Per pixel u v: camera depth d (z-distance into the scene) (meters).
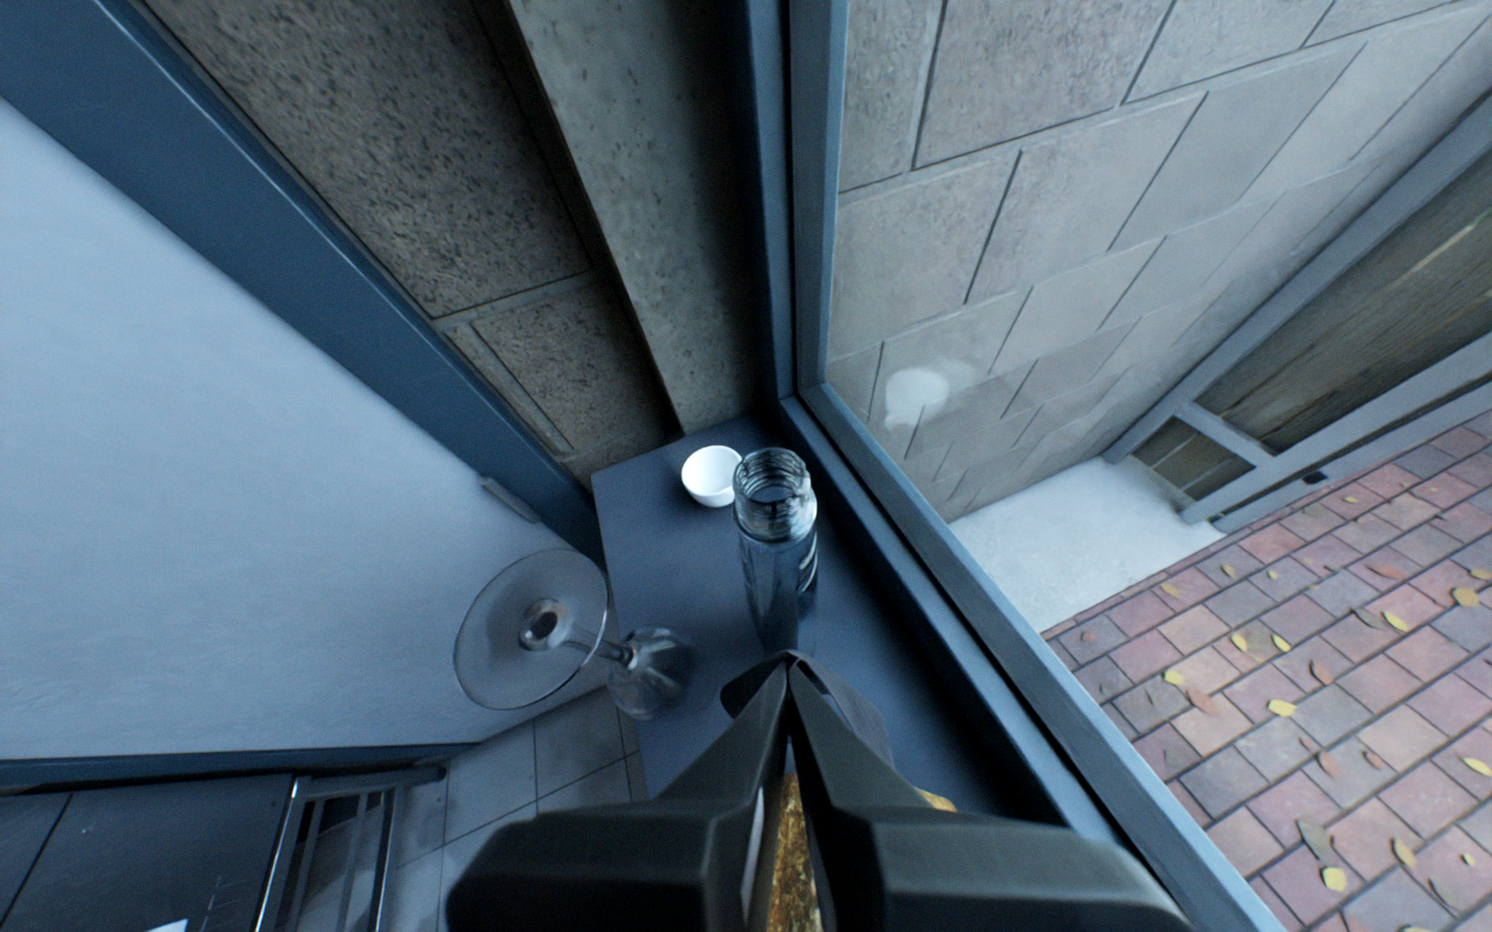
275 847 0.795
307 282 0.272
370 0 0.212
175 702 0.559
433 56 0.234
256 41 0.208
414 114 0.248
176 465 0.333
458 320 0.347
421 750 1.092
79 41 0.180
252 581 0.453
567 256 0.340
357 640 0.613
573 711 1.292
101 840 0.609
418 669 0.756
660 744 0.291
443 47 0.233
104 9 0.178
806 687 0.096
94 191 0.216
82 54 0.183
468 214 0.294
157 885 0.641
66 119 0.194
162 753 0.641
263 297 0.270
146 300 0.255
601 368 0.433
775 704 0.088
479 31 0.234
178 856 0.672
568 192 0.309
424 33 0.227
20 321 0.241
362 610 0.564
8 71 0.179
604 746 1.223
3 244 0.218
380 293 0.293
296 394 0.328
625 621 0.349
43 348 0.253
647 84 0.233
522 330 0.371
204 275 0.256
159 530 0.369
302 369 0.316
